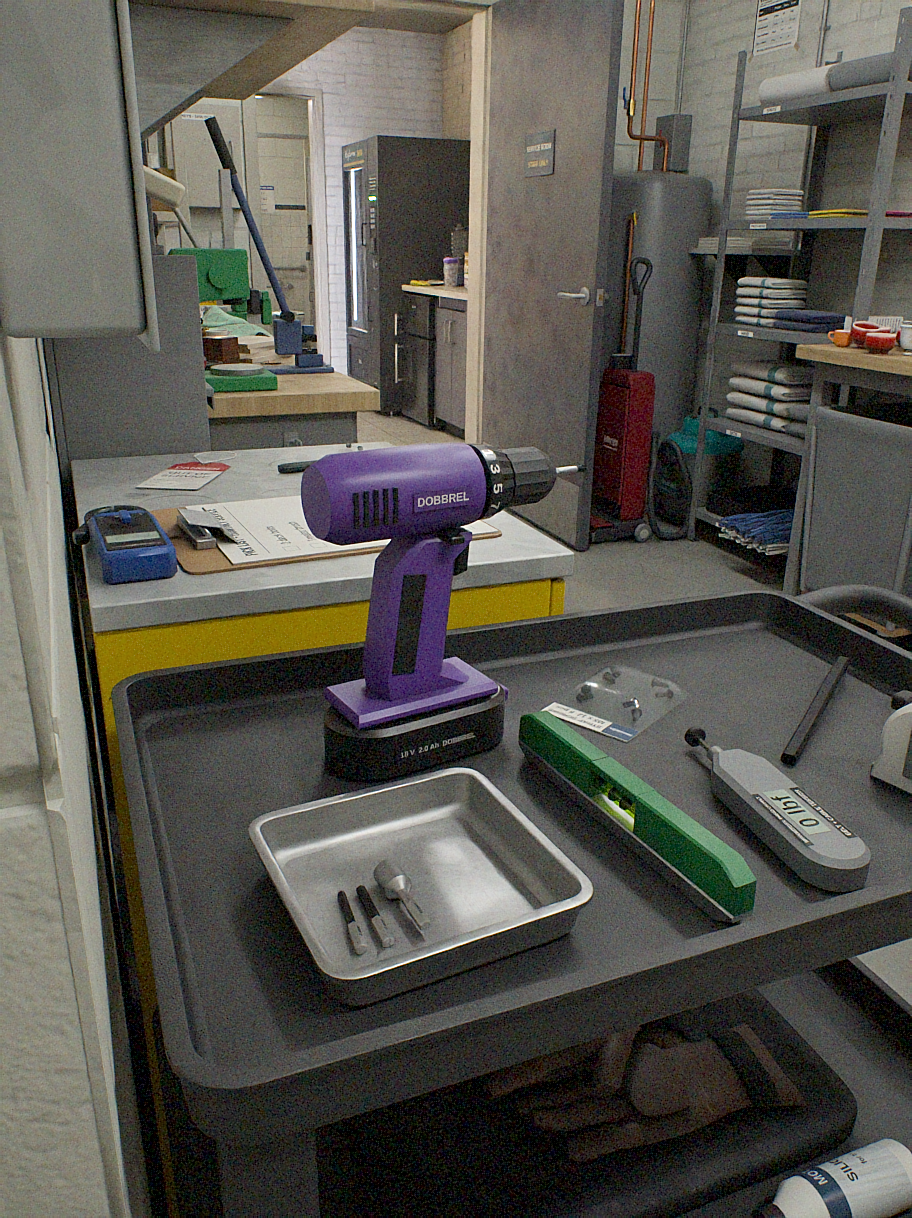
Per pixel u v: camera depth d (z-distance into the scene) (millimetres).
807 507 3094
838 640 892
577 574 3691
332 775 689
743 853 609
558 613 959
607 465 4119
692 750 733
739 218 4276
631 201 4133
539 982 450
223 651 836
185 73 737
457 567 688
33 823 301
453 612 910
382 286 6565
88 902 396
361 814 613
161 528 896
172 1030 419
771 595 967
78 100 280
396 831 618
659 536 4121
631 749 733
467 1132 755
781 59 3927
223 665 781
